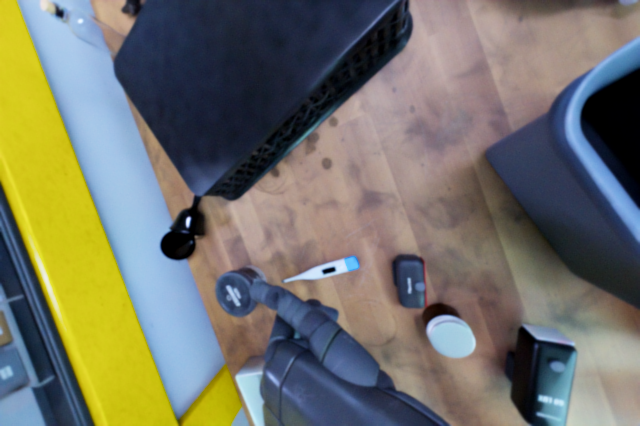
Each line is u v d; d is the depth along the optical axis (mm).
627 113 169
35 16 390
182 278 481
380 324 289
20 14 353
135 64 283
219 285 312
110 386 306
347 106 266
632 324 208
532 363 206
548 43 201
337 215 289
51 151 332
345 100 263
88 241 336
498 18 210
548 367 200
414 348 279
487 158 221
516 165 185
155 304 413
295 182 302
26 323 2289
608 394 221
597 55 192
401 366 287
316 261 307
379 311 287
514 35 208
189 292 485
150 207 468
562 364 194
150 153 385
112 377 311
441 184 245
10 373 2139
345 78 232
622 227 112
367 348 300
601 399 223
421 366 279
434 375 275
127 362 331
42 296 292
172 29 257
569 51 197
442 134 238
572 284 219
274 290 152
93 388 290
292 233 314
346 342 114
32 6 391
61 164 337
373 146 263
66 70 407
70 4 455
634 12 182
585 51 194
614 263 152
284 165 304
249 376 356
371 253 281
